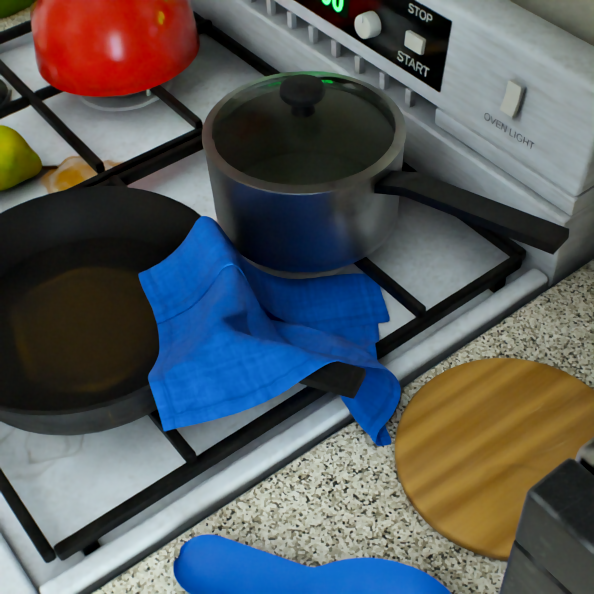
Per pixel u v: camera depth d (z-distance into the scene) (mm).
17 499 699
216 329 721
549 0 829
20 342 787
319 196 773
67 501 734
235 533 699
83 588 672
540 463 724
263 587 658
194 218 825
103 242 870
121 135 1061
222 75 1140
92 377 759
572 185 814
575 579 392
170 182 1001
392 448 749
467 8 839
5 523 720
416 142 949
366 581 654
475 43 840
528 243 713
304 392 765
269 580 660
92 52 998
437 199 754
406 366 804
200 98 1107
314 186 772
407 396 784
